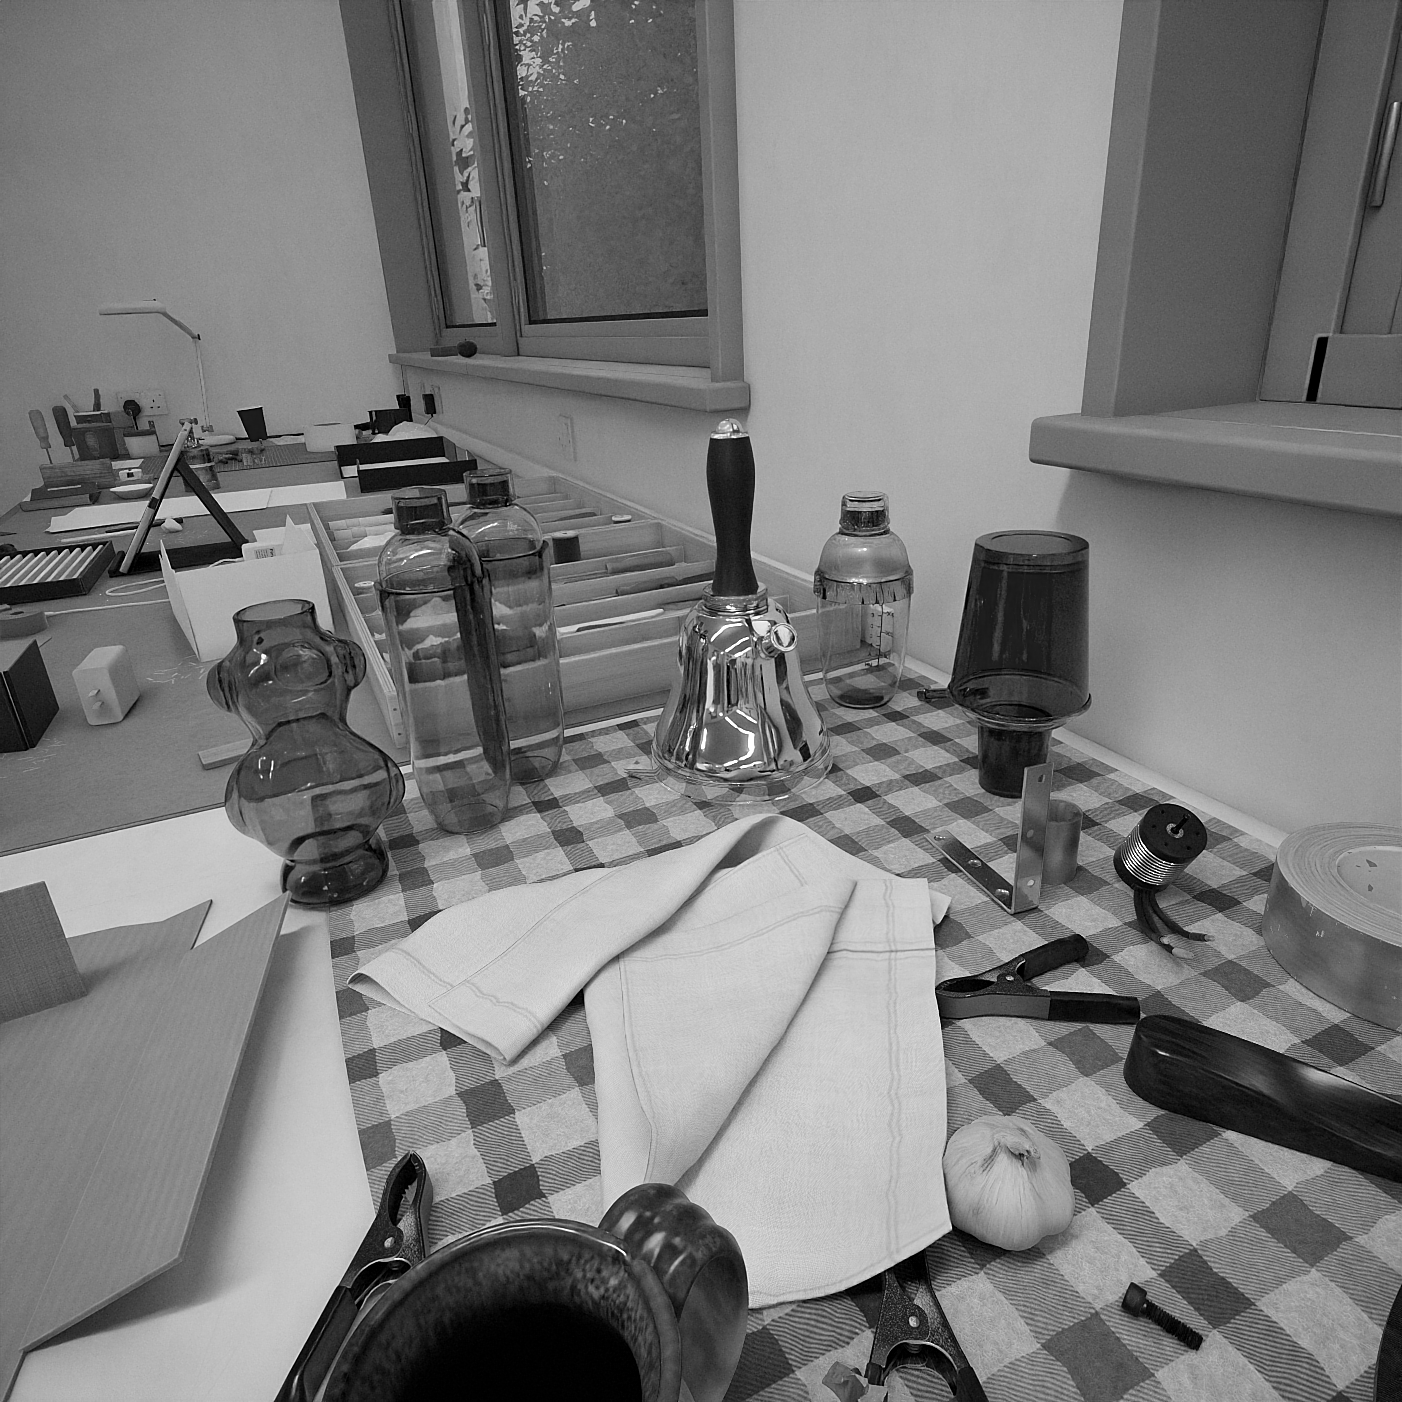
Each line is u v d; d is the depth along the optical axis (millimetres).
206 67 3094
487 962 539
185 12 3026
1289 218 713
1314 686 603
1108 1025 474
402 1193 396
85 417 3141
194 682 1024
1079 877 595
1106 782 710
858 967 520
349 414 3621
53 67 2933
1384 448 489
